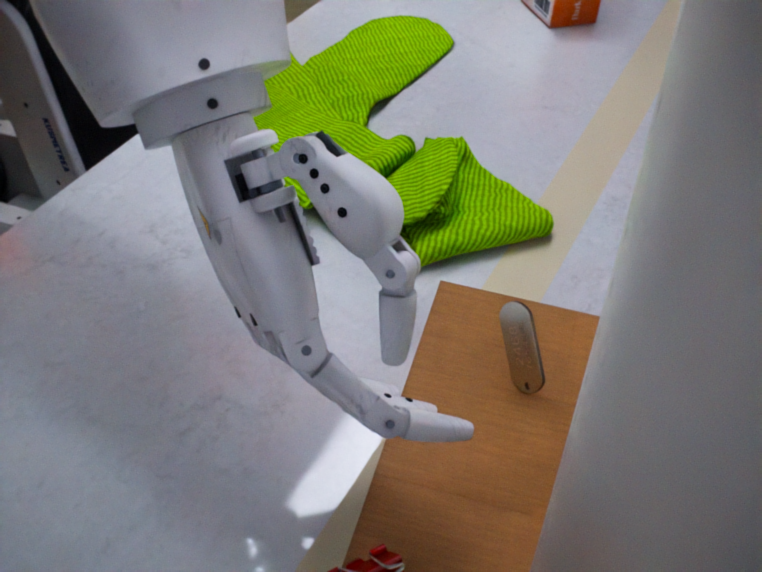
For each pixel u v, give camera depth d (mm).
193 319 508
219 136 319
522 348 464
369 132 624
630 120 692
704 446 241
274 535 408
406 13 810
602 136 672
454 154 564
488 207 574
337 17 797
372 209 295
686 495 256
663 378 244
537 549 358
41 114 921
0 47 885
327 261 551
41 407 455
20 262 536
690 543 263
